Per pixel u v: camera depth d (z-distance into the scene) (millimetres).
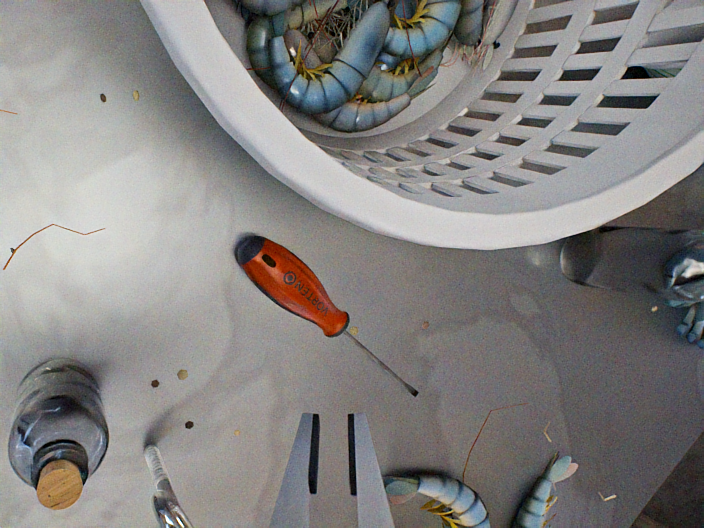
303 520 141
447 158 275
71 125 267
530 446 387
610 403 401
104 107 269
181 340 301
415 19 270
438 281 343
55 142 266
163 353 299
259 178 298
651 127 234
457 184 248
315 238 314
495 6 284
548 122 346
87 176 272
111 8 263
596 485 410
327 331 308
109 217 279
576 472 403
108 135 272
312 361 327
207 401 312
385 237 327
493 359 366
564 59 284
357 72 263
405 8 274
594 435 402
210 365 309
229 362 312
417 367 350
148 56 271
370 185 184
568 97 346
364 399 342
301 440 172
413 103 313
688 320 390
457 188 237
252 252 282
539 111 276
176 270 293
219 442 318
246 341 312
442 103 315
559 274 369
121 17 265
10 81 256
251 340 313
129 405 299
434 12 269
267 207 302
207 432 315
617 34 271
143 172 280
